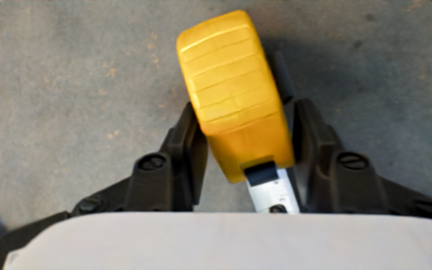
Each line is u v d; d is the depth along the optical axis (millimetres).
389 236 52
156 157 96
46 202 191
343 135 162
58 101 186
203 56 103
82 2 180
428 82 155
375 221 56
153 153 96
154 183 82
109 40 179
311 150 92
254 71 99
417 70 155
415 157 158
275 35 165
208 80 102
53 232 59
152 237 55
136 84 178
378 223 55
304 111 112
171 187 84
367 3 157
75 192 187
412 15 154
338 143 103
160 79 175
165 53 174
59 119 186
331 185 81
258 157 107
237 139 104
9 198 194
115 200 85
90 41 180
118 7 177
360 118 161
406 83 156
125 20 177
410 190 79
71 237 57
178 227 57
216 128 103
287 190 158
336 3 159
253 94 100
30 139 190
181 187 95
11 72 189
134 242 54
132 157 180
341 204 69
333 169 81
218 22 107
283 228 55
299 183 114
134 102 178
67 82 184
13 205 194
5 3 187
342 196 72
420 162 157
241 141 104
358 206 68
